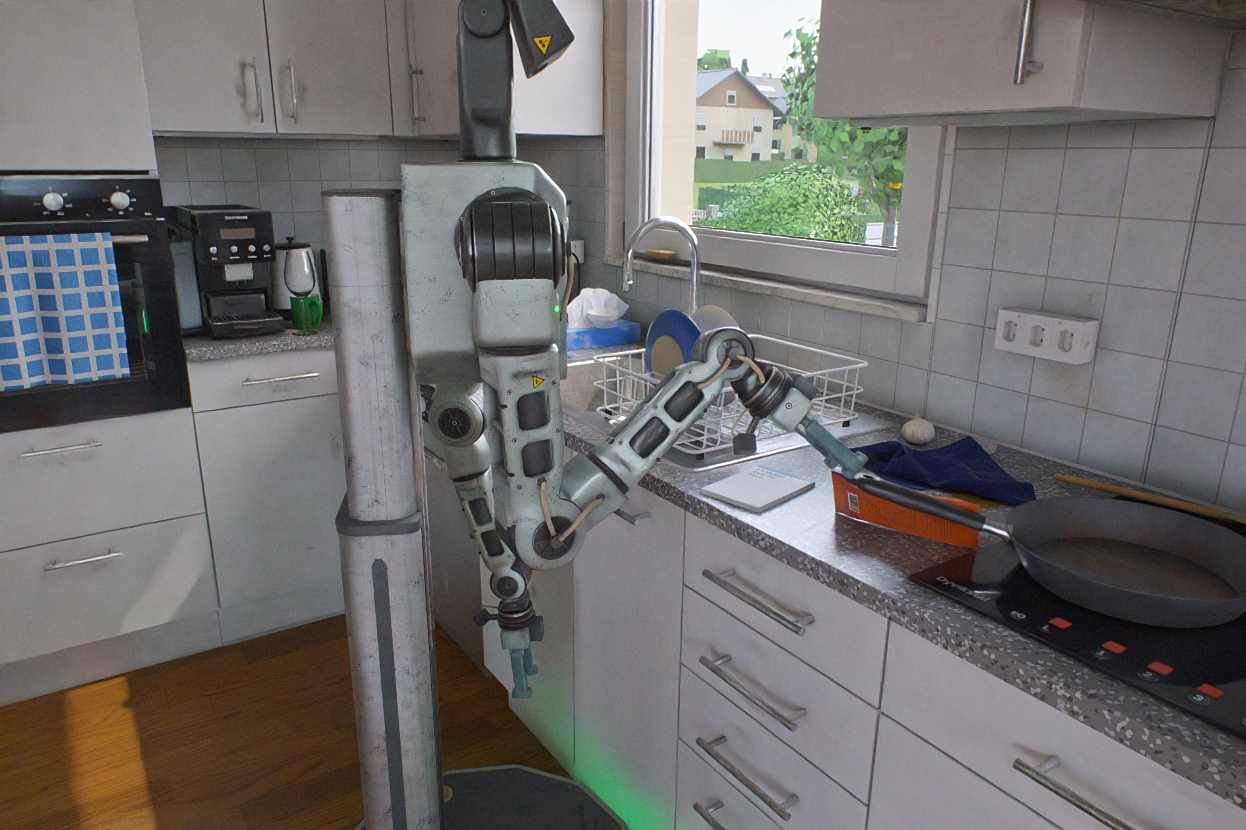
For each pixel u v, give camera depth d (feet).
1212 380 4.047
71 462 7.097
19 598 7.131
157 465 7.464
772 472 4.468
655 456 3.446
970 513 3.501
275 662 8.123
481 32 3.380
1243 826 2.436
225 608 8.309
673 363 5.158
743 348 3.481
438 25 7.817
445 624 7.973
